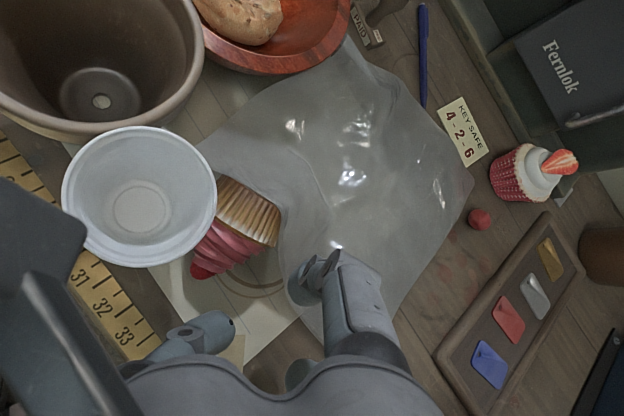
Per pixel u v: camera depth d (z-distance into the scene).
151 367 0.085
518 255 0.424
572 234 0.494
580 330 0.466
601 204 0.535
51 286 0.064
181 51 0.223
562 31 0.366
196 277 0.265
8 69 0.198
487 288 0.400
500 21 0.463
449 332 0.373
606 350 0.473
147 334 0.257
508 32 0.463
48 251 0.065
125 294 0.255
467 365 0.371
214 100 0.308
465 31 0.447
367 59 0.389
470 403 0.358
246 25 0.266
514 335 0.403
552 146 0.477
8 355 0.061
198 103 0.301
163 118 0.194
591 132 0.458
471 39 0.447
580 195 0.517
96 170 0.198
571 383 0.441
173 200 0.271
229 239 0.238
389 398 0.077
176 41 0.224
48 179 0.248
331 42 0.296
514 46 0.416
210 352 0.205
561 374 0.437
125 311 0.254
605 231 0.477
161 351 0.178
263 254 0.304
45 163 0.249
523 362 0.400
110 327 0.248
